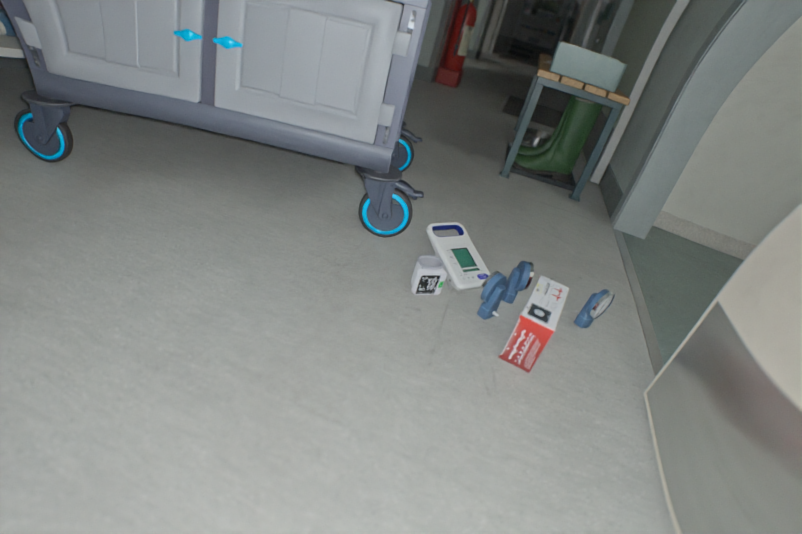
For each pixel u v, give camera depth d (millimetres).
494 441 734
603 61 1555
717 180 1650
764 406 573
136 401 652
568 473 709
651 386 872
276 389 727
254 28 940
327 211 1287
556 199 1805
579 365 948
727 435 610
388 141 1065
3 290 766
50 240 910
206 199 1192
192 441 621
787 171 1573
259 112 1039
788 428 541
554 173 2000
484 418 771
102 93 1050
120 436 600
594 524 638
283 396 719
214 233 1066
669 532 652
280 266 1012
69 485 530
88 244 928
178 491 558
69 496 520
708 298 1366
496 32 6581
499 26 6524
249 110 1038
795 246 628
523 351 875
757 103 1506
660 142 1479
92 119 1488
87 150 1287
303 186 1392
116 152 1313
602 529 633
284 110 1032
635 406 875
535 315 853
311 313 900
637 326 1130
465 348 913
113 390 657
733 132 1560
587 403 855
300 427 678
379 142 1068
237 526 539
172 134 1512
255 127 1072
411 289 1027
